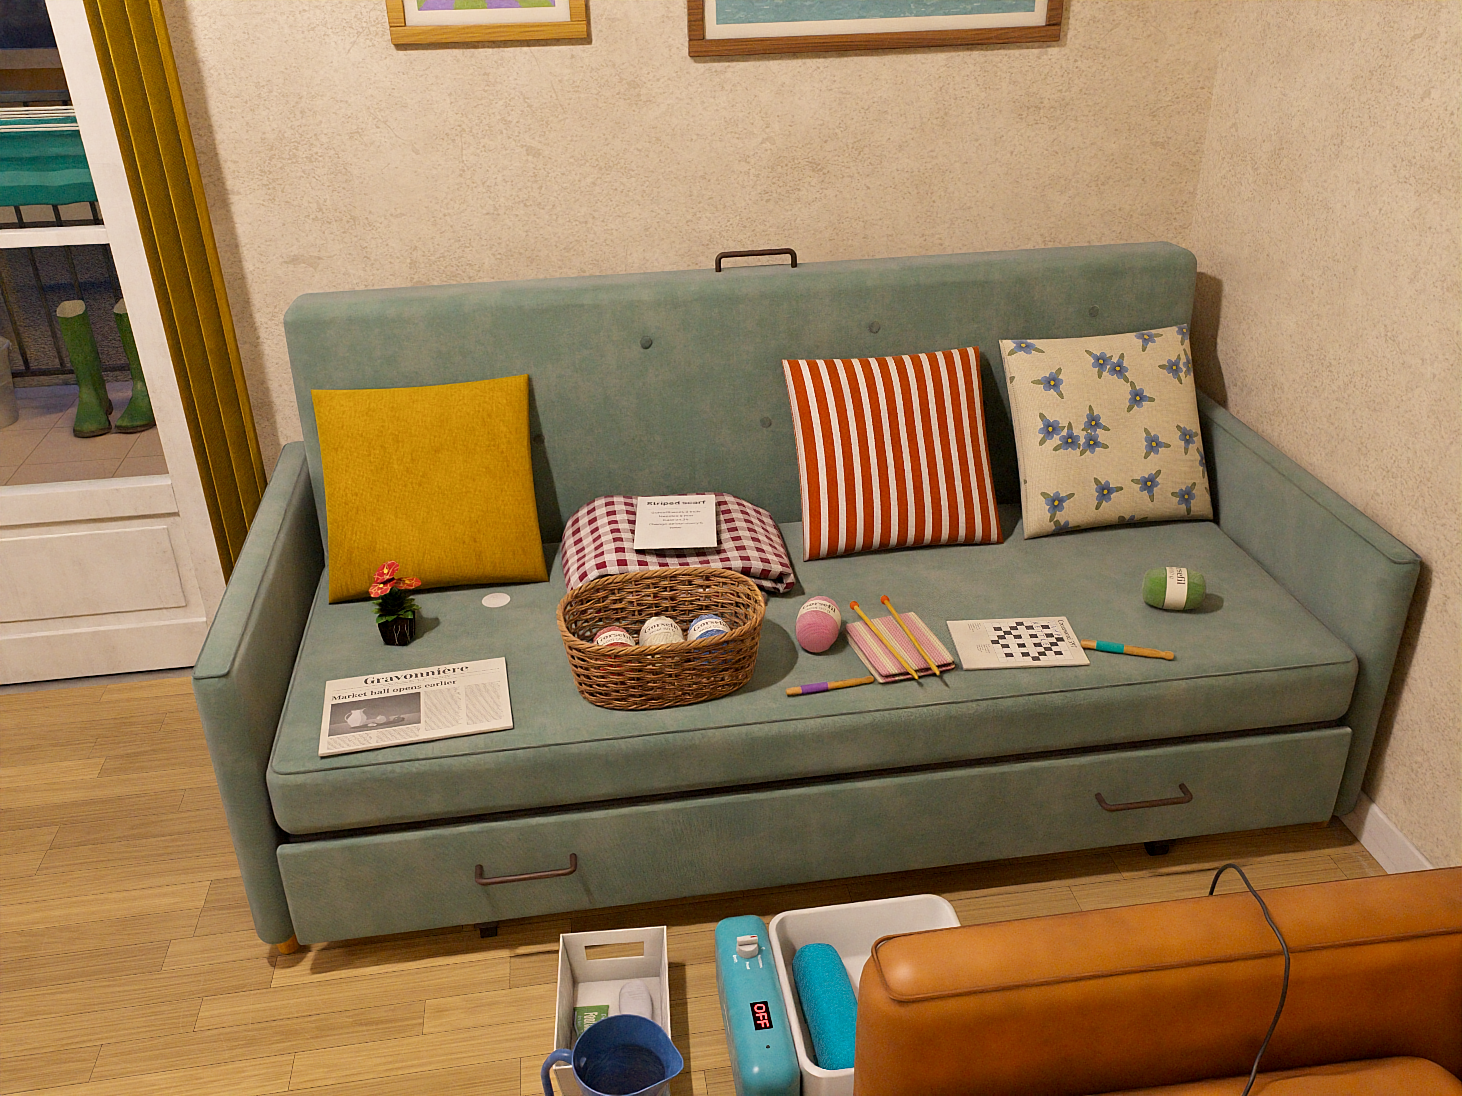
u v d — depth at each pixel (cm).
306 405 240.2
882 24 247.7
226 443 250.7
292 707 205.6
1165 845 229.9
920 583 235.5
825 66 250.9
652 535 230.3
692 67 247.2
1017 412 250.0
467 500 231.4
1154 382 249.4
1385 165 213.5
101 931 221.3
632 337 243.5
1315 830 238.2
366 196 249.3
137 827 245.0
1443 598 208.4
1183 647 215.5
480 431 233.4
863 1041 137.0
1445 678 209.7
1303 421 242.7
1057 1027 133.7
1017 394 249.5
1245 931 136.2
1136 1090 137.5
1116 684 208.0
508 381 239.0
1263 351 254.3
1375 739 229.5
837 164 260.2
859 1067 139.8
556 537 257.9
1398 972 137.6
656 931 205.7
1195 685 209.6
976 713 205.0
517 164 250.7
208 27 231.8
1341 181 225.4
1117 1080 138.8
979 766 211.8
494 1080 192.4
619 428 250.4
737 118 253.0
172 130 220.9
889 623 218.4
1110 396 248.1
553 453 250.5
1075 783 215.1
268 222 248.9
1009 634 218.6
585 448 251.0
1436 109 200.7
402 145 246.0
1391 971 137.5
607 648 194.3
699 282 243.2
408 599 220.1
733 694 205.5
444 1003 205.5
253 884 201.6
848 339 250.0
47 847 240.6
